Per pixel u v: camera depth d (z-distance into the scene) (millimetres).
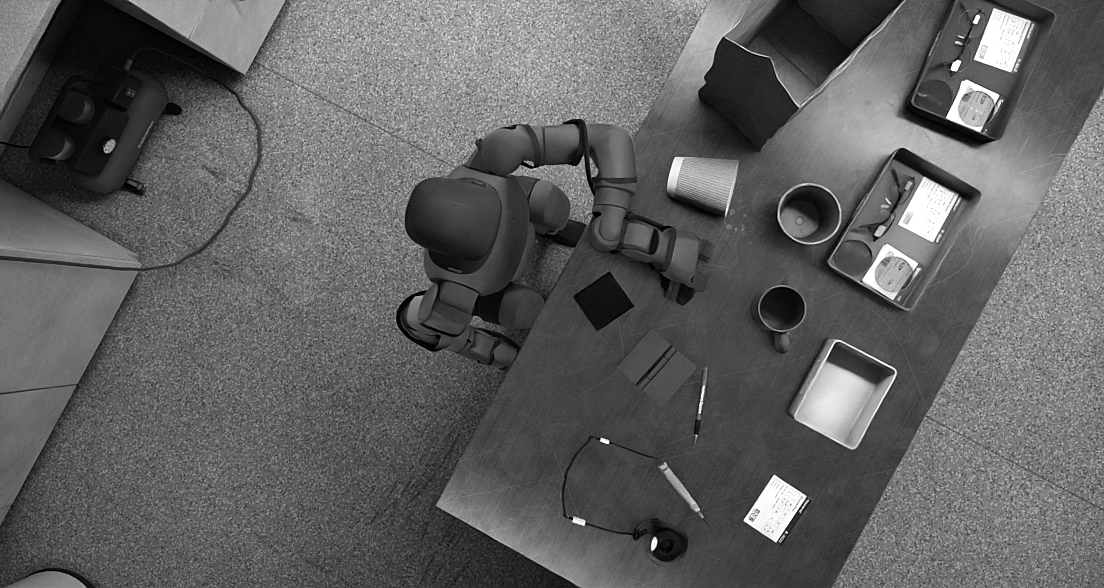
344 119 2590
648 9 2533
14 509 2622
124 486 2599
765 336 1587
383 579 2529
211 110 2622
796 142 1596
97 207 2638
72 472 2613
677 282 1476
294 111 2603
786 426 1578
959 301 1563
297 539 2553
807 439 1575
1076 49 1564
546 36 2553
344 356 2563
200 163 2619
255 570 2559
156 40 2644
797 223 1580
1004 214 1563
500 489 1614
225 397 2586
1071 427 2399
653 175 1614
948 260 1567
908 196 1552
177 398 2597
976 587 2402
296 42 2610
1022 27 1568
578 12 2548
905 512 2424
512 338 2527
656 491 1592
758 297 1524
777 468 1577
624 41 2535
